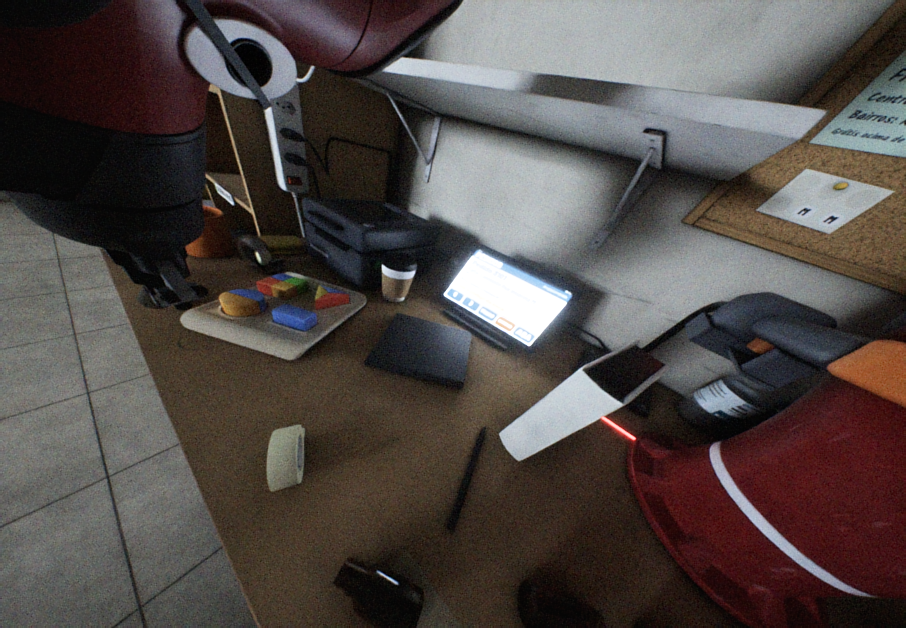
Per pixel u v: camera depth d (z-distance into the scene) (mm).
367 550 190
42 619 476
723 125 173
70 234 132
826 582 187
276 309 327
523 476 269
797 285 334
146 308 321
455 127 548
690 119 182
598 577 213
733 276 370
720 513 231
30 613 477
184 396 246
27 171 96
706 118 177
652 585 218
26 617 473
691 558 231
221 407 247
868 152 259
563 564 214
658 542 248
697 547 234
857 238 285
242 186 655
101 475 662
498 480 259
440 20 136
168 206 134
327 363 324
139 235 142
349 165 606
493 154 521
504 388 369
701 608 213
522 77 236
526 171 494
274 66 105
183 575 565
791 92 277
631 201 407
